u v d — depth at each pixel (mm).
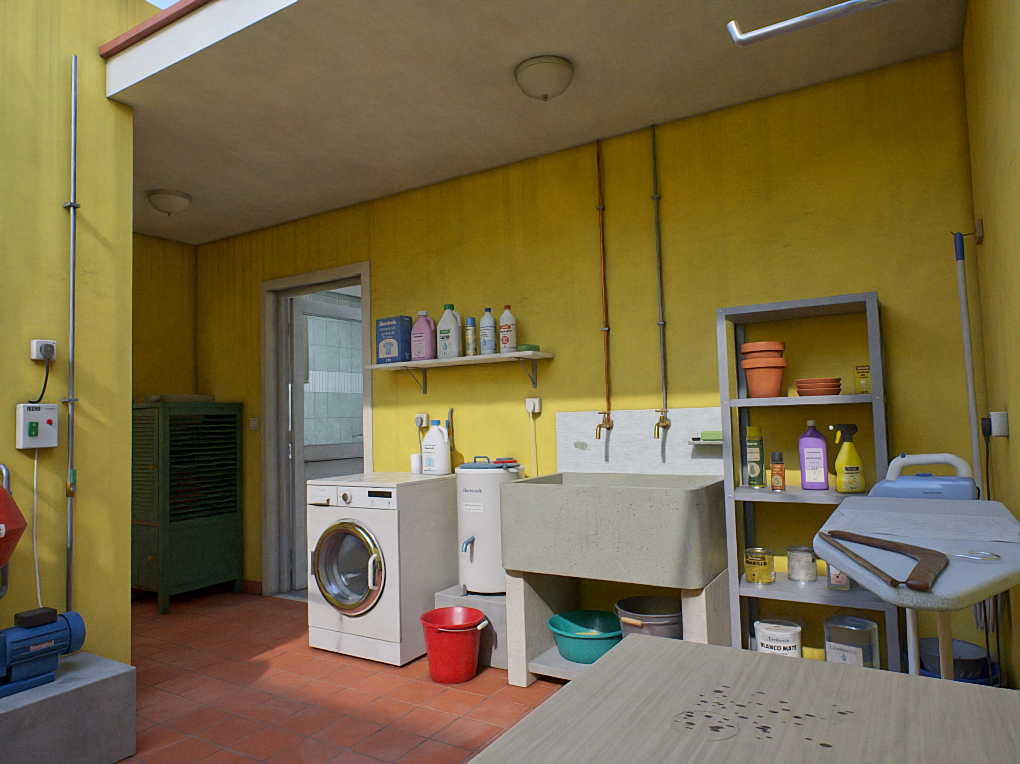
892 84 2674
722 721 608
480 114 3008
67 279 2588
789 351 2839
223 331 4839
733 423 2949
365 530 3189
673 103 2955
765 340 2891
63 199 2591
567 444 3355
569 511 2690
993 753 539
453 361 3480
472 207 3726
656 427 2973
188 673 3115
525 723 616
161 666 3216
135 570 4280
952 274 2547
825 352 2767
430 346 3666
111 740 2287
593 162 3349
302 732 2486
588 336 3329
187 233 4723
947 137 2571
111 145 2761
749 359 2676
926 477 1931
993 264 2038
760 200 2923
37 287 2497
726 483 2622
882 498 1918
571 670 2751
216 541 4460
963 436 2511
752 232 2936
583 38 2425
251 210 4259
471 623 2903
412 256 3940
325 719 2589
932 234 2585
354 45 2428
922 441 2578
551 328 3439
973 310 2508
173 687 2952
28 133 2500
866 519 1564
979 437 2485
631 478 3137
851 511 1681
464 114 3003
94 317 2665
